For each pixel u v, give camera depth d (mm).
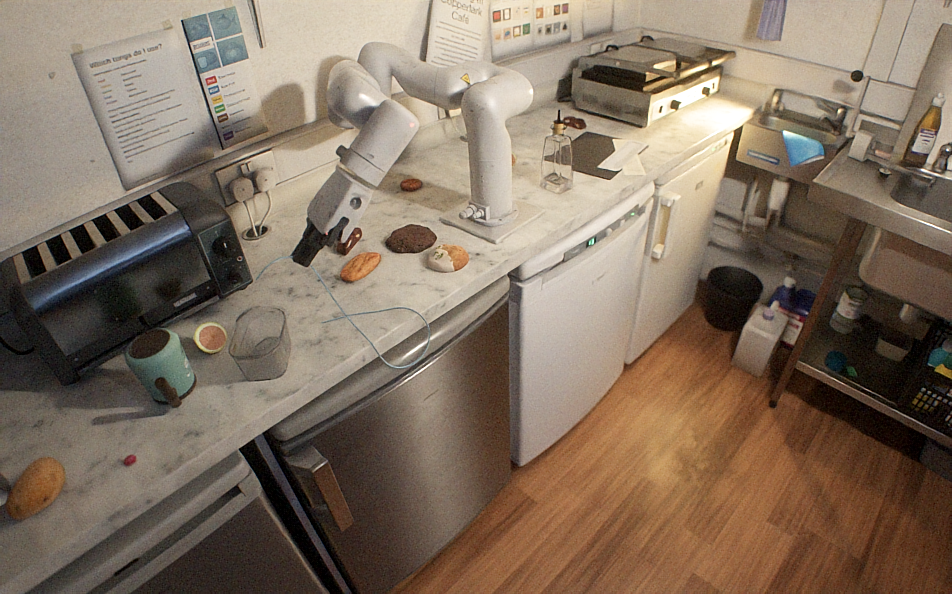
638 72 1633
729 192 2216
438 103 1128
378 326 983
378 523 1220
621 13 1990
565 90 1951
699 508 1630
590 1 1822
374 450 1076
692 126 1713
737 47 1835
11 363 942
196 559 850
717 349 2173
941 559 1415
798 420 1868
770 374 2051
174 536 828
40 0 770
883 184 1406
